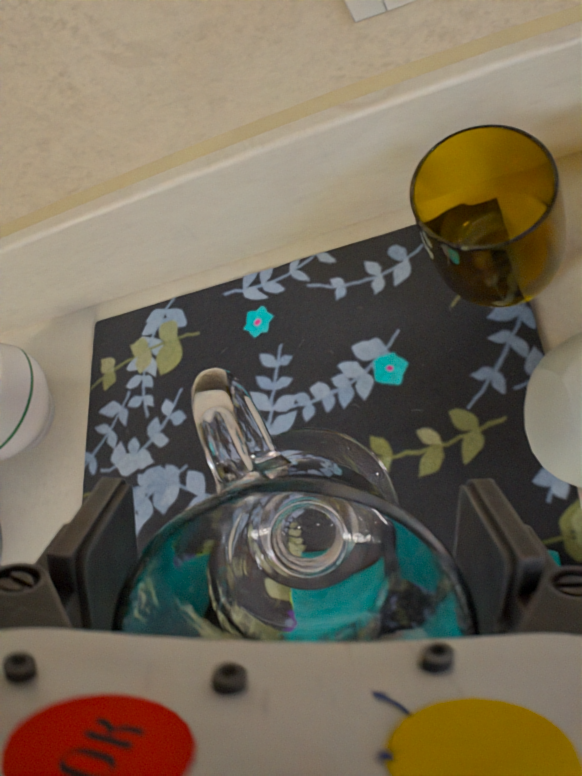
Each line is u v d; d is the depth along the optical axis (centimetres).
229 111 37.4
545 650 6.9
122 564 13.4
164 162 40.5
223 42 33.2
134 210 41.8
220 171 38.9
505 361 33.8
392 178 39.8
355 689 6.5
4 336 56.0
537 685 6.1
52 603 9.6
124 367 46.9
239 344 43.0
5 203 43.6
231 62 34.3
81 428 46.3
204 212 42.2
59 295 50.4
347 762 5.2
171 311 47.4
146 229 43.5
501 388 33.2
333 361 39.0
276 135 37.4
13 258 45.9
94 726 5.8
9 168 40.7
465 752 5.1
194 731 5.8
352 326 39.6
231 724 5.9
